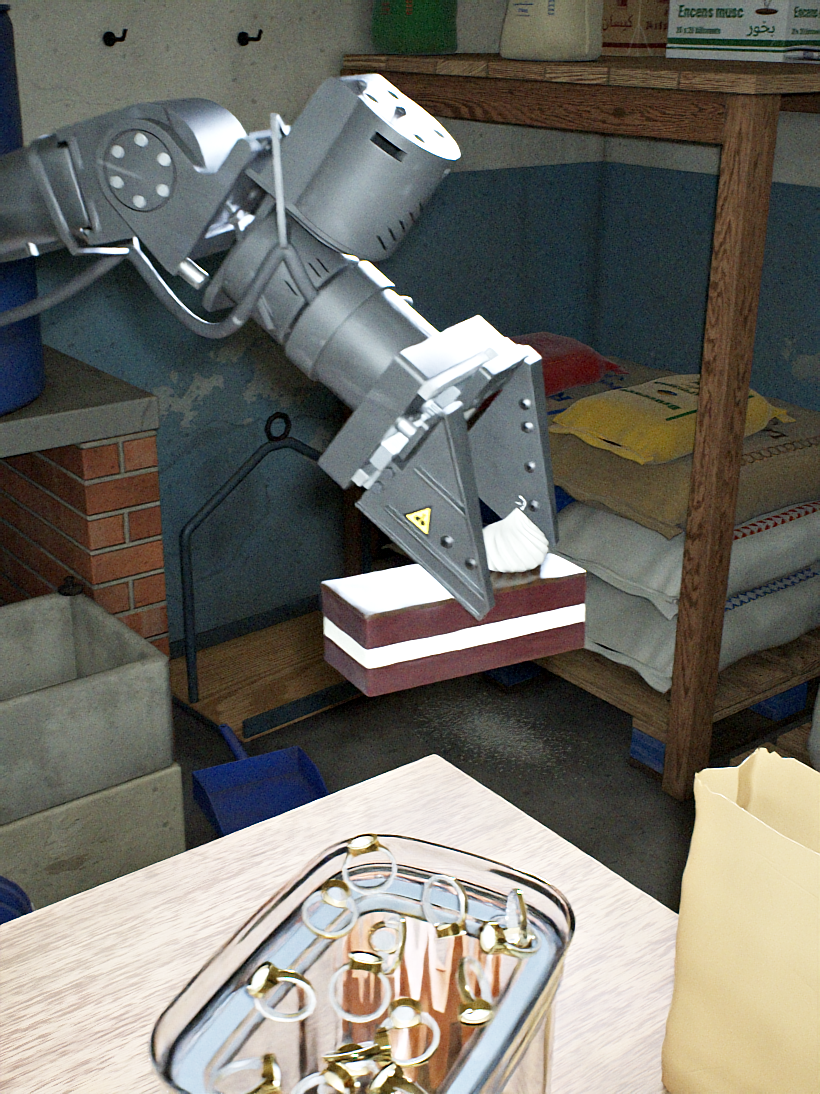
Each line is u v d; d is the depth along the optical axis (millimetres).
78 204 644
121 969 835
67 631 2378
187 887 914
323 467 622
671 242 3344
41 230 659
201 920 881
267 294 630
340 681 2923
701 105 2158
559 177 3391
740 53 2724
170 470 2946
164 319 2825
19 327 2170
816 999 638
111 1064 760
